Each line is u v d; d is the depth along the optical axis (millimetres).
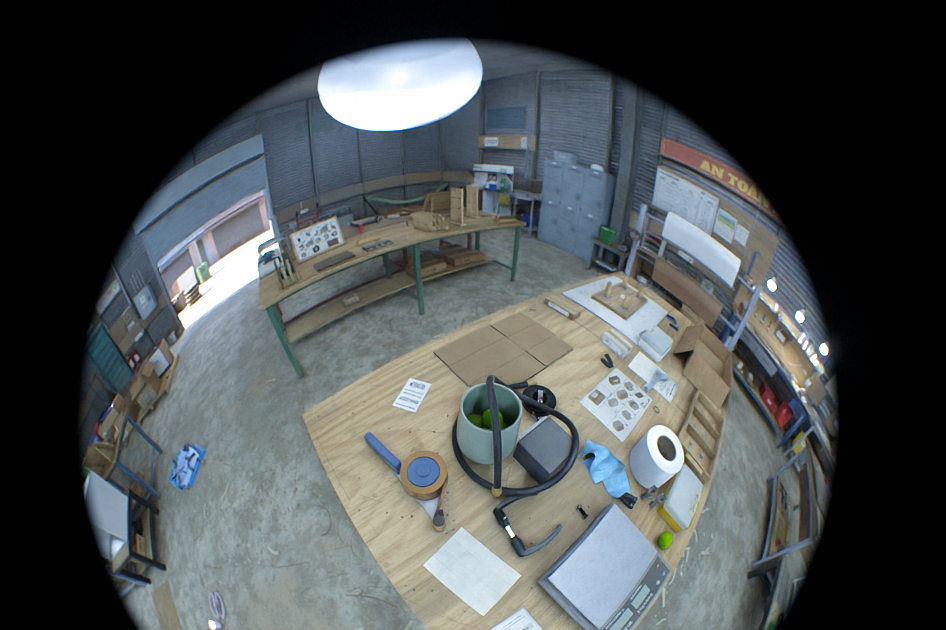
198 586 878
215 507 1288
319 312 2232
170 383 2115
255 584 1041
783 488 940
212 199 1693
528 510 607
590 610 404
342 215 3976
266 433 1668
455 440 697
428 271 2483
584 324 1037
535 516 598
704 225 1493
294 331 2081
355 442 713
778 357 1294
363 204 4533
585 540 498
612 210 2543
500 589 502
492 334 958
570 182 2606
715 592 844
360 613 1054
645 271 2941
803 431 1045
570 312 1028
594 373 865
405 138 3413
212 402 1871
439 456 631
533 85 1294
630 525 505
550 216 3416
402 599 1119
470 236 2889
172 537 1025
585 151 2168
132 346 1906
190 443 1587
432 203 2223
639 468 613
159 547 907
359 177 3842
